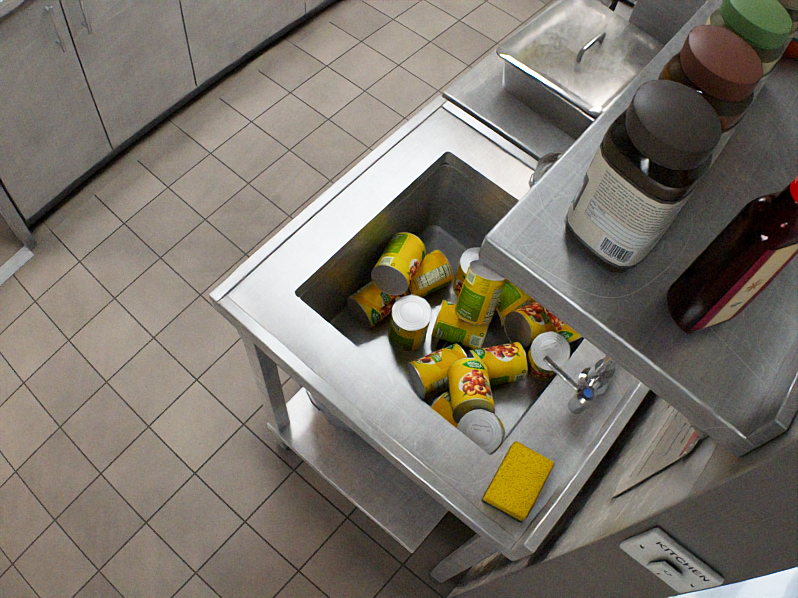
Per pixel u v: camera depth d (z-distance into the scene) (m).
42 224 2.177
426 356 1.316
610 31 1.368
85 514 1.760
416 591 1.757
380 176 1.265
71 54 1.794
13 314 2.015
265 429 1.932
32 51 1.663
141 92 2.152
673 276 0.494
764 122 0.585
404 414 1.059
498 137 1.327
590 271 0.489
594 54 1.326
